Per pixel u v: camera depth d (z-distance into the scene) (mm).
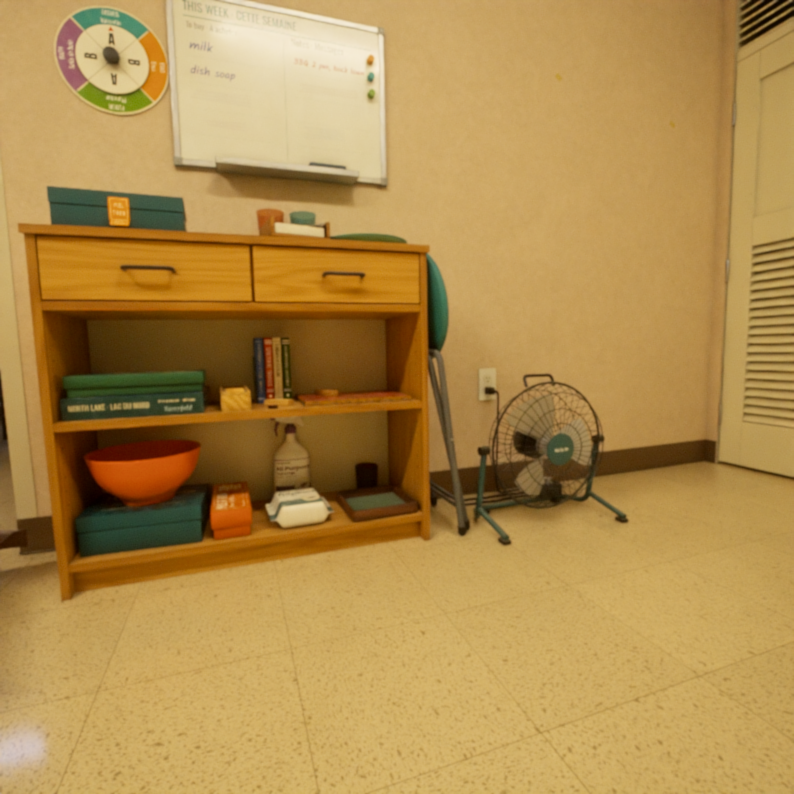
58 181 1166
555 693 687
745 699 663
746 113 1792
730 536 1229
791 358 1701
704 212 1900
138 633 859
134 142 1213
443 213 1520
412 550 1195
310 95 1336
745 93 1790
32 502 1210
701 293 1936
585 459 1379
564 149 1650
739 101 1813
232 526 1103
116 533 1032
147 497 1075
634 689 690
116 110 1188
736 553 1128
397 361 1380
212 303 1024
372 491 1395
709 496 1557
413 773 561
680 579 1011
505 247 1607
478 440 1643
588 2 1628
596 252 1737
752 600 919
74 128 1167
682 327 1917
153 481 1043
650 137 1773
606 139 1706
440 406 1240
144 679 735
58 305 929
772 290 1762
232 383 1336
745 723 620
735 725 617
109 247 949
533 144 1607
